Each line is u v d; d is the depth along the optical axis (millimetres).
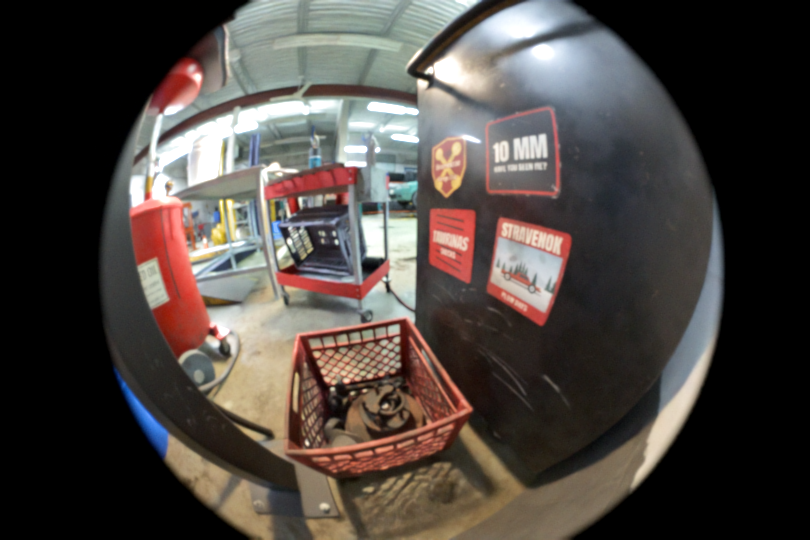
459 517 143
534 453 177
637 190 71
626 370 85
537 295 210
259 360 586
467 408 257
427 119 358
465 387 382
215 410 117
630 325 92
